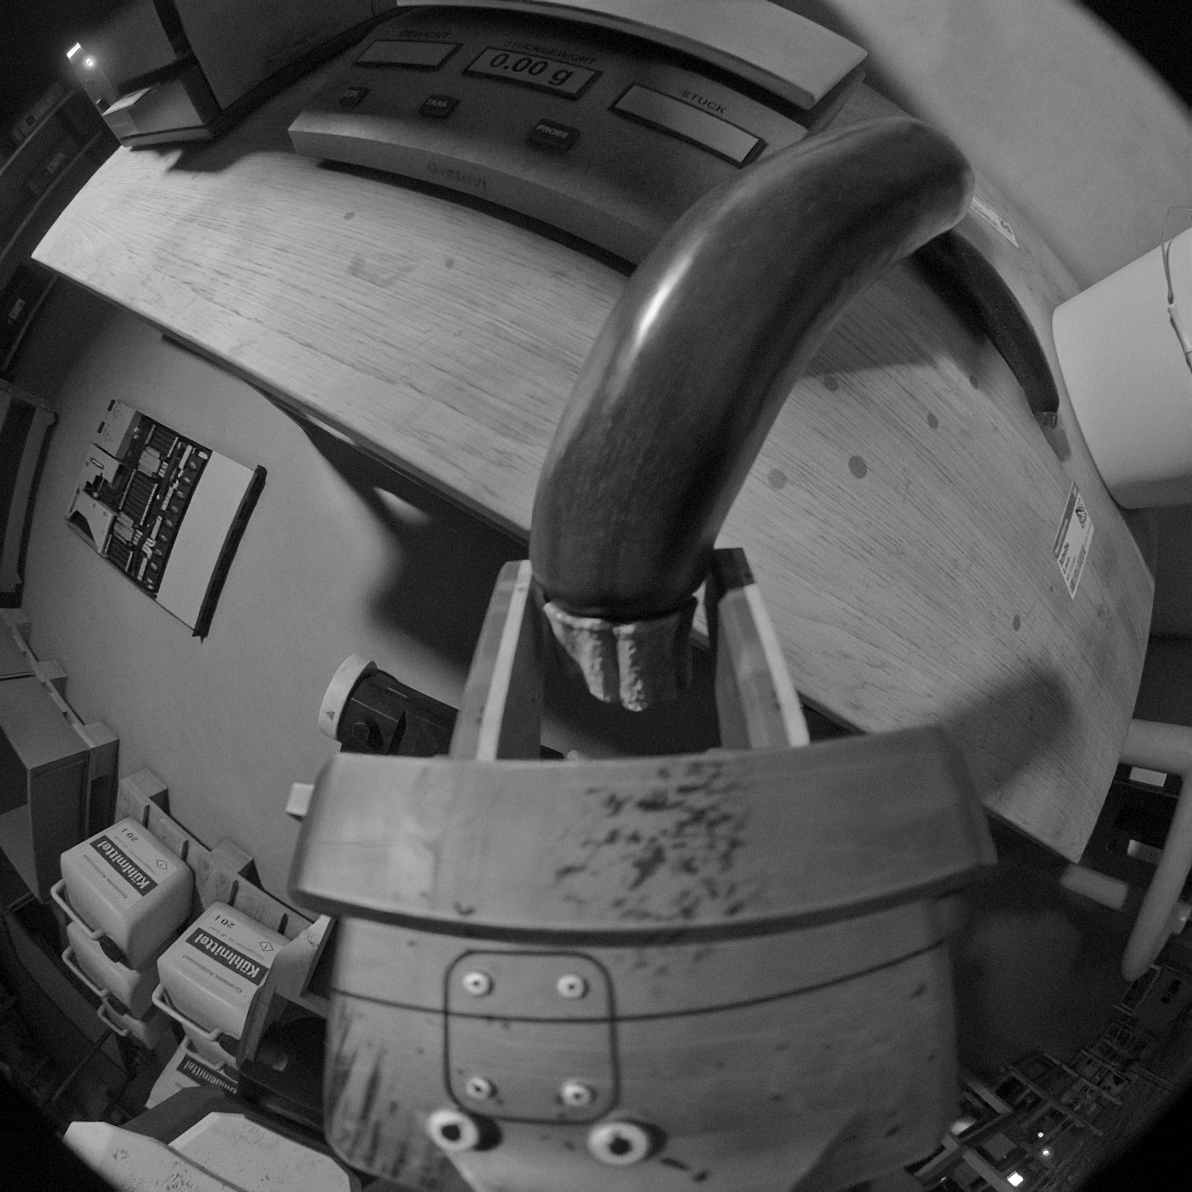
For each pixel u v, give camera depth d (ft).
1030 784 0.898
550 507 0.311
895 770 0.174
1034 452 0.914
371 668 3.154
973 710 0.851
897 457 0.825
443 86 0.505
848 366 0.813
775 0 0.700
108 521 2.886
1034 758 0.898
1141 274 0.483
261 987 0.940
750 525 0.771
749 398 0.273
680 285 0.252
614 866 0.164
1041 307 0.984
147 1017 1.798
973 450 0.866
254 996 0.888
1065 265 1.112
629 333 0.270
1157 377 0.570
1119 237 0.695
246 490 3.167
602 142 0.560
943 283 0.884
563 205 0.631
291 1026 0.901
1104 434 0.878
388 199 0.683
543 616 0.404
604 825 0.176
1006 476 0.885
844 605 0.796
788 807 0.172
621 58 0.476
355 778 0.196
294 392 0.663
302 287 0.660
